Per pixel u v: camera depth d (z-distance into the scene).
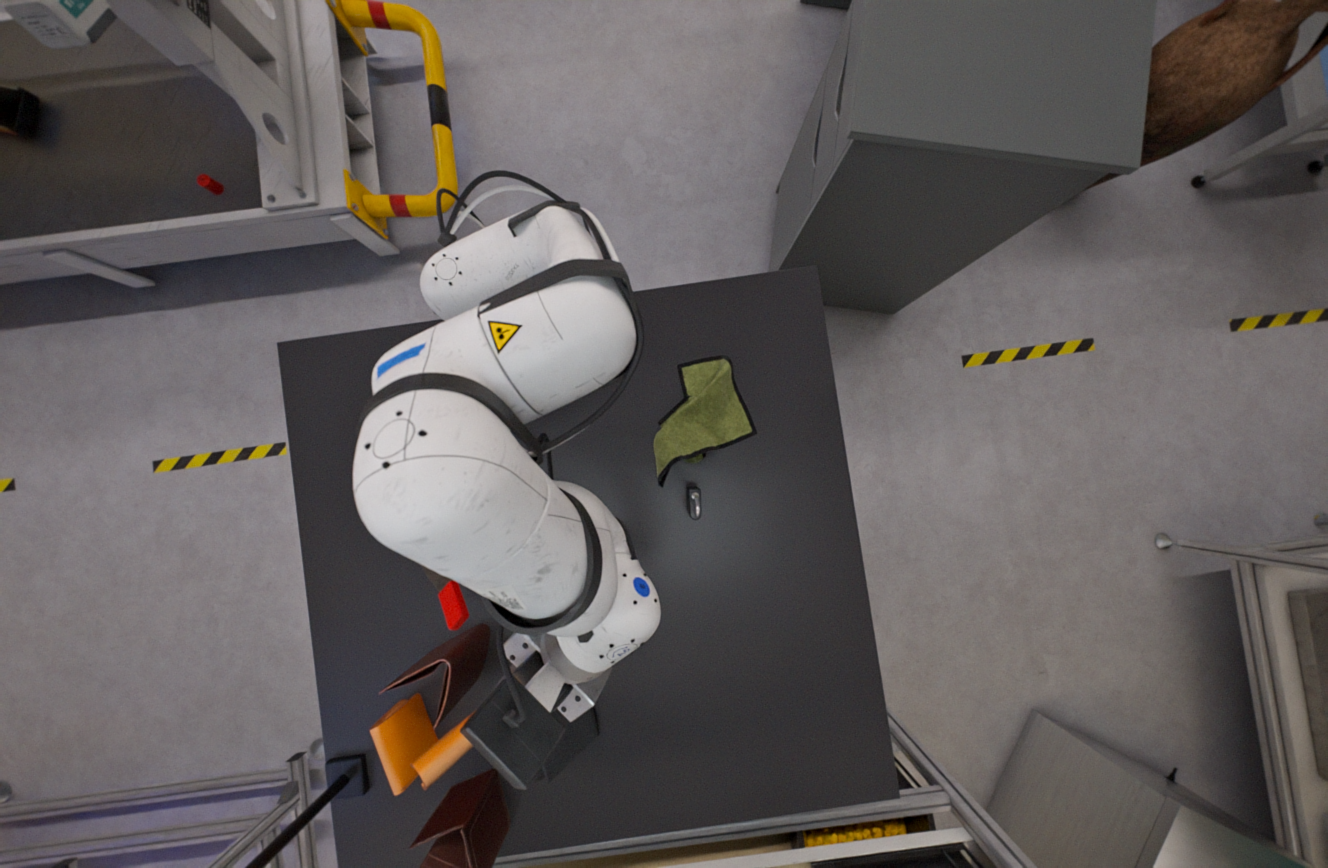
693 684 0.619
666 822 0.613
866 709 0.618
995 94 0.714
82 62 1.223
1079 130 0.712
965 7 0.718
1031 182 0.799
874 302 1.392
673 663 0.620
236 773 1.352
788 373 0.633
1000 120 0.712
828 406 0.632
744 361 0.634
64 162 1.214
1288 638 1.198
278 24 1.186
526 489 0.195
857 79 0.715
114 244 1.246
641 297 0.637
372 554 0.626
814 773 0.615
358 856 0.612
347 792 0.603
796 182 1.171
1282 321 1.467
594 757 0.616
